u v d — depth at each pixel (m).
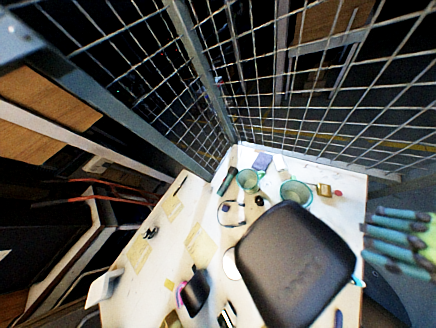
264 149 0.599
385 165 1.014
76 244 0.785
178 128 2.957
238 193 0.486
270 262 0.157
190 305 0.292
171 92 5.313
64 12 1.781
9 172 1.902
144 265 0.465
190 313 0.287
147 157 2.713
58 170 2.307
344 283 0.129
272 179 0.466
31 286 0.723
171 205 0.583
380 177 0.370
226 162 0.607
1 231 0.553
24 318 0.636
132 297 0.417
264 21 2.676
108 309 0.424
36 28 1.733
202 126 2.563
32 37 0.127
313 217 0.176
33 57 0.145
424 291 0.647
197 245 0.432
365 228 0.186
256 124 1.938
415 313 0.623
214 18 2.303
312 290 0.132
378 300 0.613
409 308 0.636
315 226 0.164
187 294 0.303
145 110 5.253
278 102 1.919
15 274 0.620
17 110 0.646
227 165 0.593
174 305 0.360
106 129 3.270
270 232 0.175
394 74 1.487
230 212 0.455
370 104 1.381
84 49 0.183
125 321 0.384
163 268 0.432
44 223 0.654
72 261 0.733
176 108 3.853
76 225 0.749
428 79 1.290
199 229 0.462
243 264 0.168
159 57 5.760
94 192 1.116
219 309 0.319
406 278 0.688
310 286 0.134
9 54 0.120
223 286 0.342
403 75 1.432
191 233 0.466
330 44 1.213
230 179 0.505
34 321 0.471
